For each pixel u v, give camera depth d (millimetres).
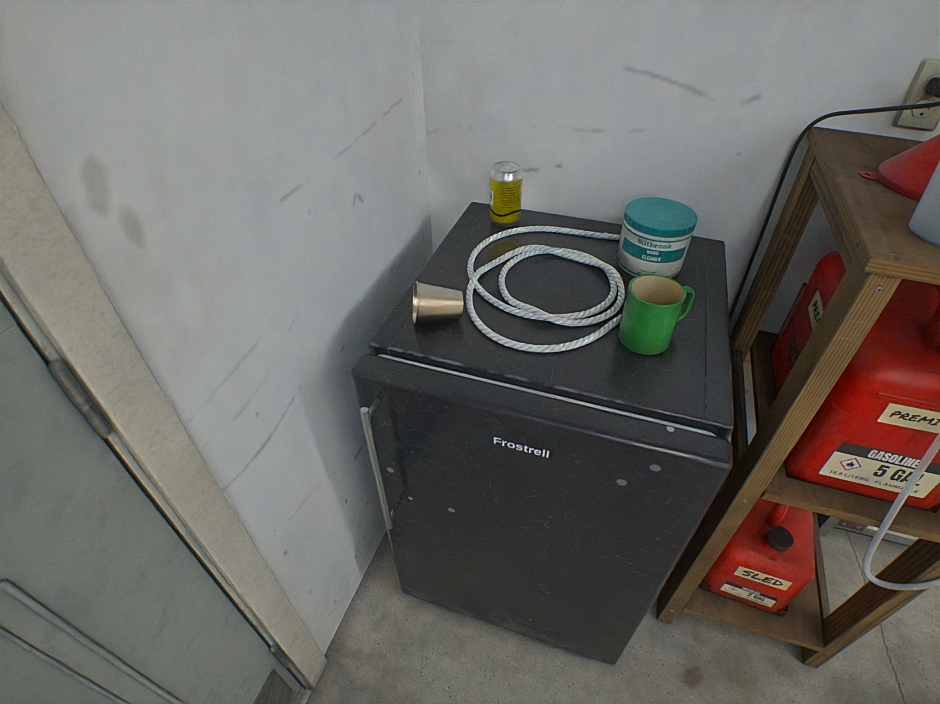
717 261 983
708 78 912
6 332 427
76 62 430
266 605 905
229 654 855
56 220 431
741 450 959
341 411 1065
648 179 1065
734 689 1174
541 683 1196
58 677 540
